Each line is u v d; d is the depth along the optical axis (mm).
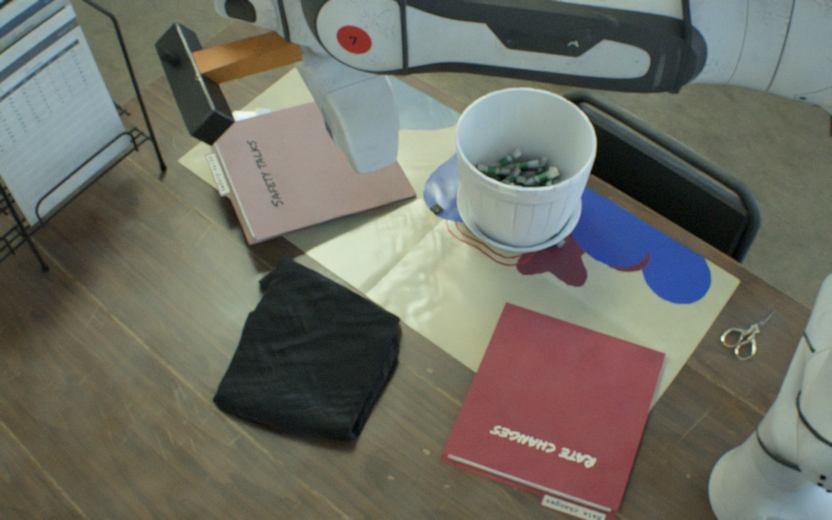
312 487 1136
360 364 1226
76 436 1178
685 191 1404
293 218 1347
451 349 1252
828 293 867
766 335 1252
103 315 1295
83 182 1451
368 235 1370
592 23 509
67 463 1153
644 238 1358
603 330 1264
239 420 1194
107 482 1138
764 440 958
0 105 1167
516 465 1141
